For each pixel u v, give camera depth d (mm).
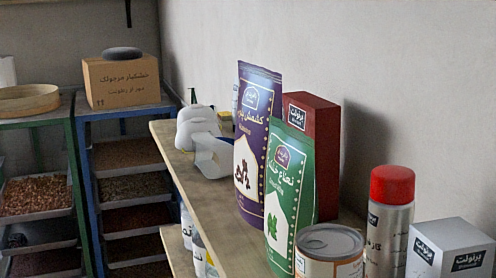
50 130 2925
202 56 1892
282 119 727
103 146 2908
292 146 624
